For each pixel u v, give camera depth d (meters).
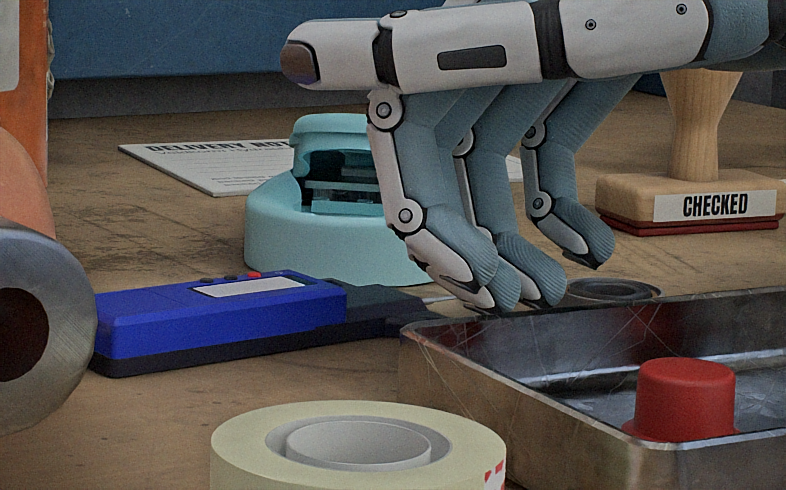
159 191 0.718
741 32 0.441
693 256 0.645
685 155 0.683
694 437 0.422
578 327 0.475
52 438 0.431
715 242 0.669
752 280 0.613
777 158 0.850
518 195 0.739
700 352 0.495
